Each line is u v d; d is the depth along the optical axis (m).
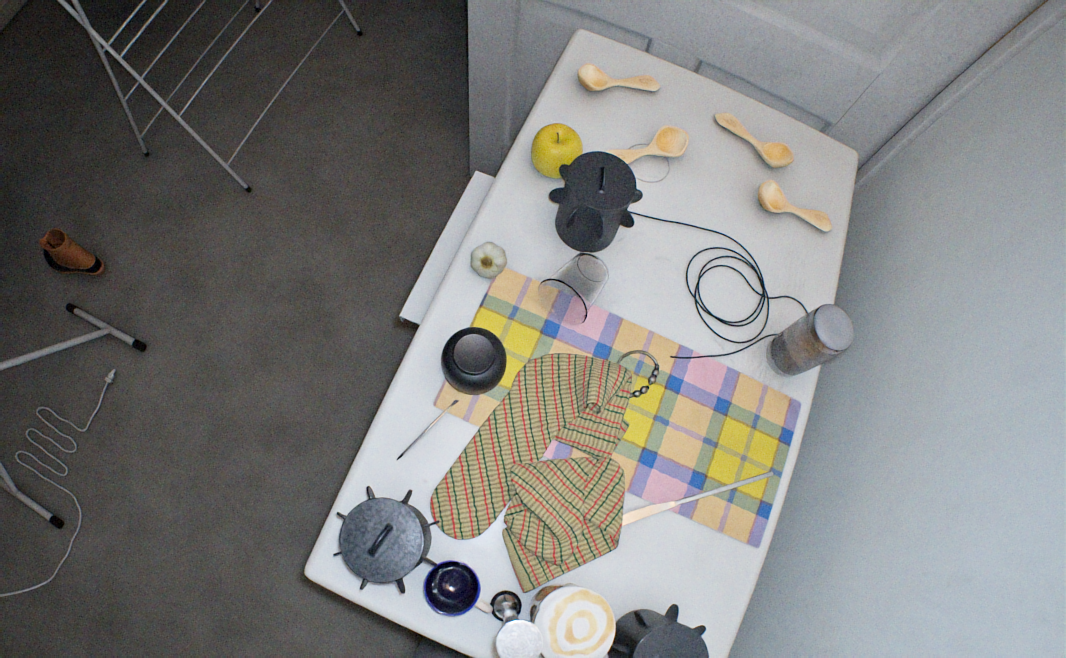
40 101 1.887
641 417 0.731
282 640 1.453
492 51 1.197
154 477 1.552
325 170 1.780
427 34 1.922
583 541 0.693
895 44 0.752
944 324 0.599
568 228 0.746
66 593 1.467
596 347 0.752
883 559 0.557
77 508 1.527
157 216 1.750
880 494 0.612
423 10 1.955
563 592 0.552
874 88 0.825
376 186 1.764
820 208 0.809
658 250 0.787
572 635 0.534
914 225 0.738
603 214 0.679
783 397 0.736
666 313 0.765
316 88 1.864
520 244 0.787
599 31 1.022
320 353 1.638
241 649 1.445
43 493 1.535
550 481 0.694
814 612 0.644
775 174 0.822
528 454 0.716
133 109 1.864
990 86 0.668
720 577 0.685
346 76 1.875
